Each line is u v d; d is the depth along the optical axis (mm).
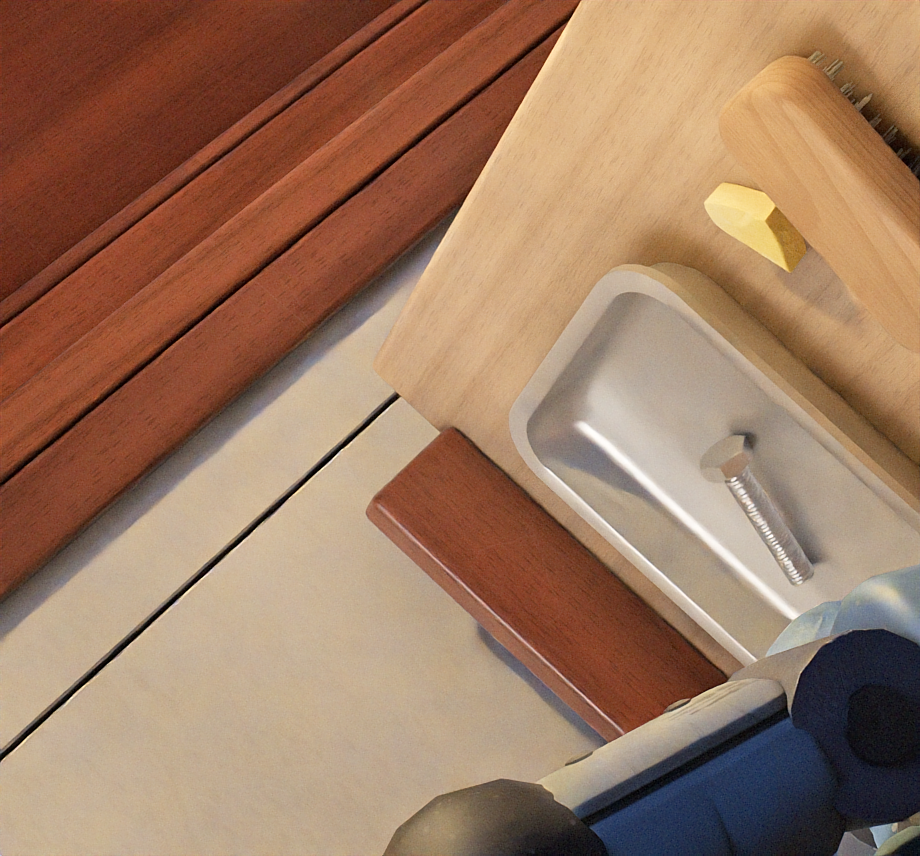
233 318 978
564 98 798
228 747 883
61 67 1133
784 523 838
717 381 824
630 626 914
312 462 967
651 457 869
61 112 1119
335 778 893
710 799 160
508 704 939
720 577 870
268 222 1011
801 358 798
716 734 163
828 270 768
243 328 977
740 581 870
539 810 156
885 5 696
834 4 707
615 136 794
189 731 881
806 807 163
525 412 859
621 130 790
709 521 869
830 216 703
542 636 897
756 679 169
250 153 1135
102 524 915
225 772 877
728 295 798
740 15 732
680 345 826
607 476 876
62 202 1092
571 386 864
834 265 713
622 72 775
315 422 978
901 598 175
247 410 968
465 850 152
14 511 892
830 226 705
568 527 929
